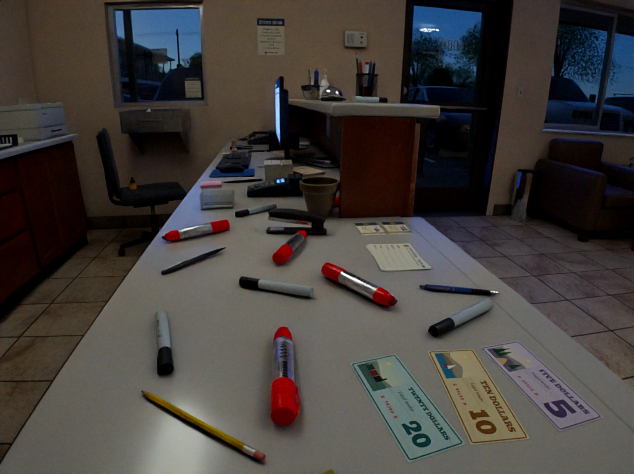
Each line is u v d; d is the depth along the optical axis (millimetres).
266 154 2202
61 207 2408
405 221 1048
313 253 823
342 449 359
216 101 3003
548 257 2757
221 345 512
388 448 360
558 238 3149
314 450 357
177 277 702
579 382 441
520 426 381
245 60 2930
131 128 2681
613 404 403
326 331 550
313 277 714
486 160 3645
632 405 399
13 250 1877
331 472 328
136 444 353
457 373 464
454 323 549
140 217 3220
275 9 2831
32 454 328
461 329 556
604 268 2572
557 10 3139
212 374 457
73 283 2244
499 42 3286
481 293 653
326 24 2926
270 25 2864
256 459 346
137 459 337
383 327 561
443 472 333
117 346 500
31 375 1458
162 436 365
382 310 606
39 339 1693
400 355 499
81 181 3041
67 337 1724
